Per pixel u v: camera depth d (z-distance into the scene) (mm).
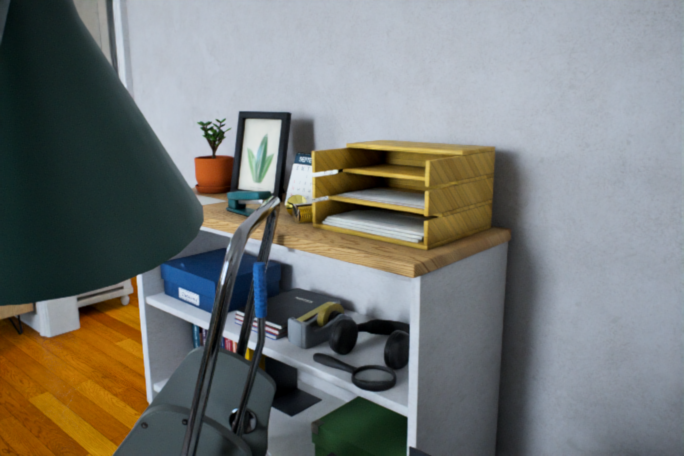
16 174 179
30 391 2429
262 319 957
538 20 1061
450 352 1050
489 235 1092
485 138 1171
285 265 1613
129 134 207
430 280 965
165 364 1660
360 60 1349
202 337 1649
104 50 3093
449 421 1086
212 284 1421
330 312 1308
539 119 1091
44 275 181
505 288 1198
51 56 187
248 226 811
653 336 1021
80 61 195
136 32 1960
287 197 1391
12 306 2892
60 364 2670
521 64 1096
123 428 2157
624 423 1081
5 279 178
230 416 1113
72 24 196
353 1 1333
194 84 1792
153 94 1955
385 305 1393
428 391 1014
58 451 2021
